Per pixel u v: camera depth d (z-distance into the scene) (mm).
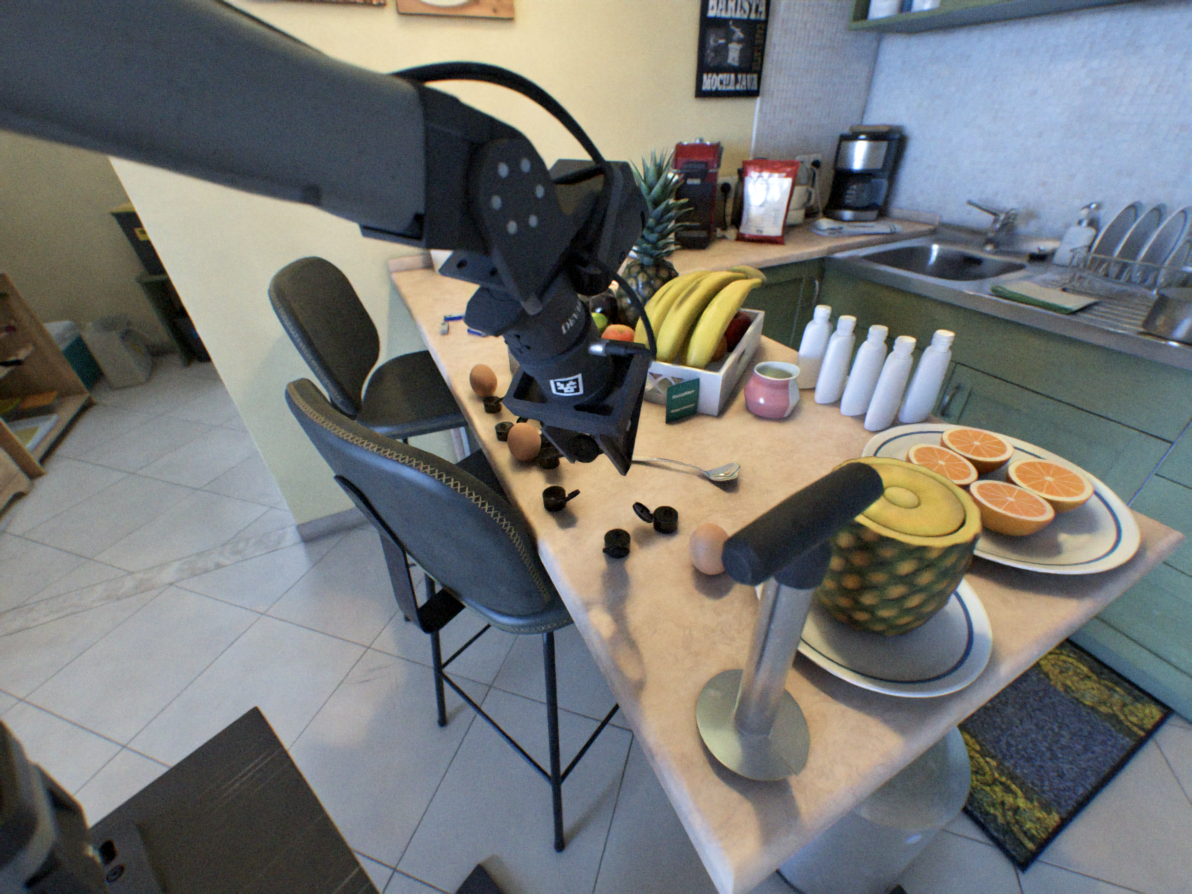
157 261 2815
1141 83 1345
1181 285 1119
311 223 1353
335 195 182
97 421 2562
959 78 1710
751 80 1722
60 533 1863
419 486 491
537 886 982
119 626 1512
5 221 2679
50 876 177
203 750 347
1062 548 505
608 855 1020
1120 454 1148
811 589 269
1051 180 1567
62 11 119
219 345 1390
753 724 348
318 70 164
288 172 168
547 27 1387
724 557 235
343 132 174
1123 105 1386
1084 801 1072
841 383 766
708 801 334
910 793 741
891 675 395
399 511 553
